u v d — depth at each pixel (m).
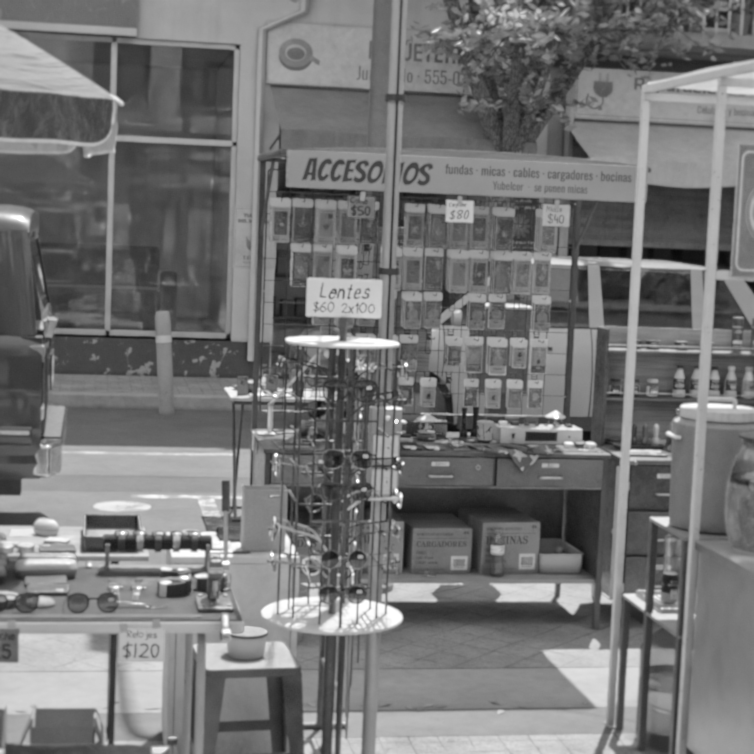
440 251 7.391
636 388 7.485
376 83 7.445
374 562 4.800
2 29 4.644
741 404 7.683
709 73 4.935
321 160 6.372
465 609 7.389
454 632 6.970
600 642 6.904
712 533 5.176
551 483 7.003
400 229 7.390
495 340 7.417
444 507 7.525
